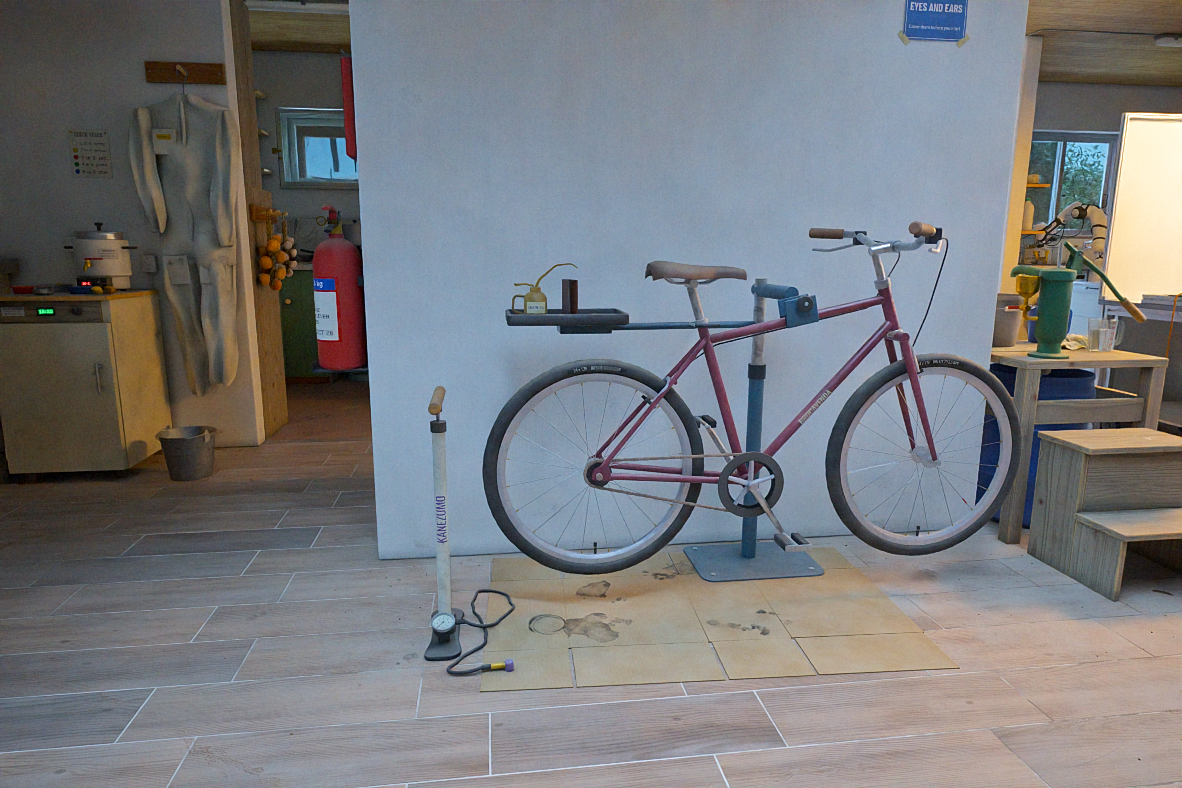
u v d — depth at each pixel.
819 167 2.342
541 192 2.236
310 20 4.774
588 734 1.534
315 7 4.358
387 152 2.153
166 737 1.519
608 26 2.174
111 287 3.133
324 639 1.902
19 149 3.348
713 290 2.369
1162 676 1.752
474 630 1.951
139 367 3.311
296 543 2.521
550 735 1.530
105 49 3.322
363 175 2.155
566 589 2.180
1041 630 1.962
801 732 1.543
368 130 2.134
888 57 2.308
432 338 2.271
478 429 2.345
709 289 2.366
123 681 1.715
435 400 1.729
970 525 2.193
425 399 2.303
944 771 1.429
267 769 1.427
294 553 2.438
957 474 2.621
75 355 3.051
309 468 3.381
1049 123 6.488
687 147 2.272
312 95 5.612
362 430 4.092
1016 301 2.681
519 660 1.803
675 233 2.317
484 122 2.175
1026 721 1.582
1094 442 2.252
